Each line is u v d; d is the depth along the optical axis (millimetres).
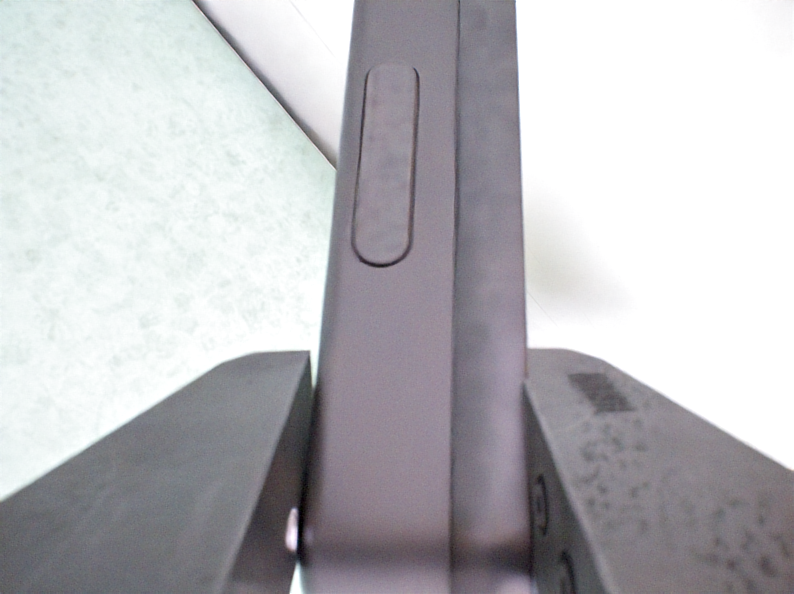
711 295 331
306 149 371
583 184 323
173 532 71
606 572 63
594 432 89
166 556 67
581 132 305
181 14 341
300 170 365
